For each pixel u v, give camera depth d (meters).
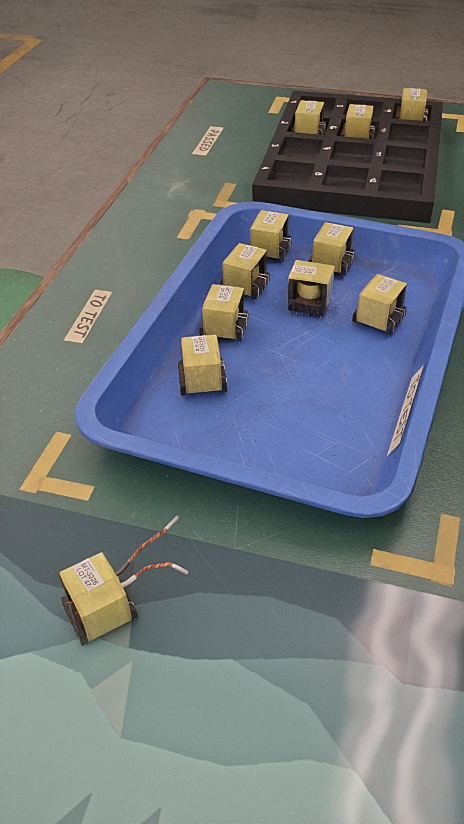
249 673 0.404
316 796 0.360
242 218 0.688
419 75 2.853
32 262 2.015
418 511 0.479
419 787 0.362
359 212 0.729
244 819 0.353
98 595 0.400
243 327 0.591
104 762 0.373
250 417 0.538
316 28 3.230
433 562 0.452
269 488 0.457
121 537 0.468
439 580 0.443
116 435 0.490
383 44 3.084
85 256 0.691
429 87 2.773
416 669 0.404
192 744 0.378
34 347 0.601
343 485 0.493
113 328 0.616
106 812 0.356
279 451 0.515
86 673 0.405
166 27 3.272
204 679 0.402
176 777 0.367
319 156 0.773
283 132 0.813
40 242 2.083
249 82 0.965
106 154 2.445
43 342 0.605
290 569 0.449
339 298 0.635
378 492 0.465
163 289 0.602
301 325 0.611
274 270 0.666
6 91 2.818
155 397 0.554
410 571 0.448
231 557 0.456
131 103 2.721
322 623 0.424
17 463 0.514
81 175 2.349
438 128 0.813
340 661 0.408
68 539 0.467
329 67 2.924
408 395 0.535
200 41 3.146
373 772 0.367
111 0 3.544
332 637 0.418
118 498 0.491
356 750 0.374
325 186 0.729
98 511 0.484
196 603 0.434
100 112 2.672
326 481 0.495
